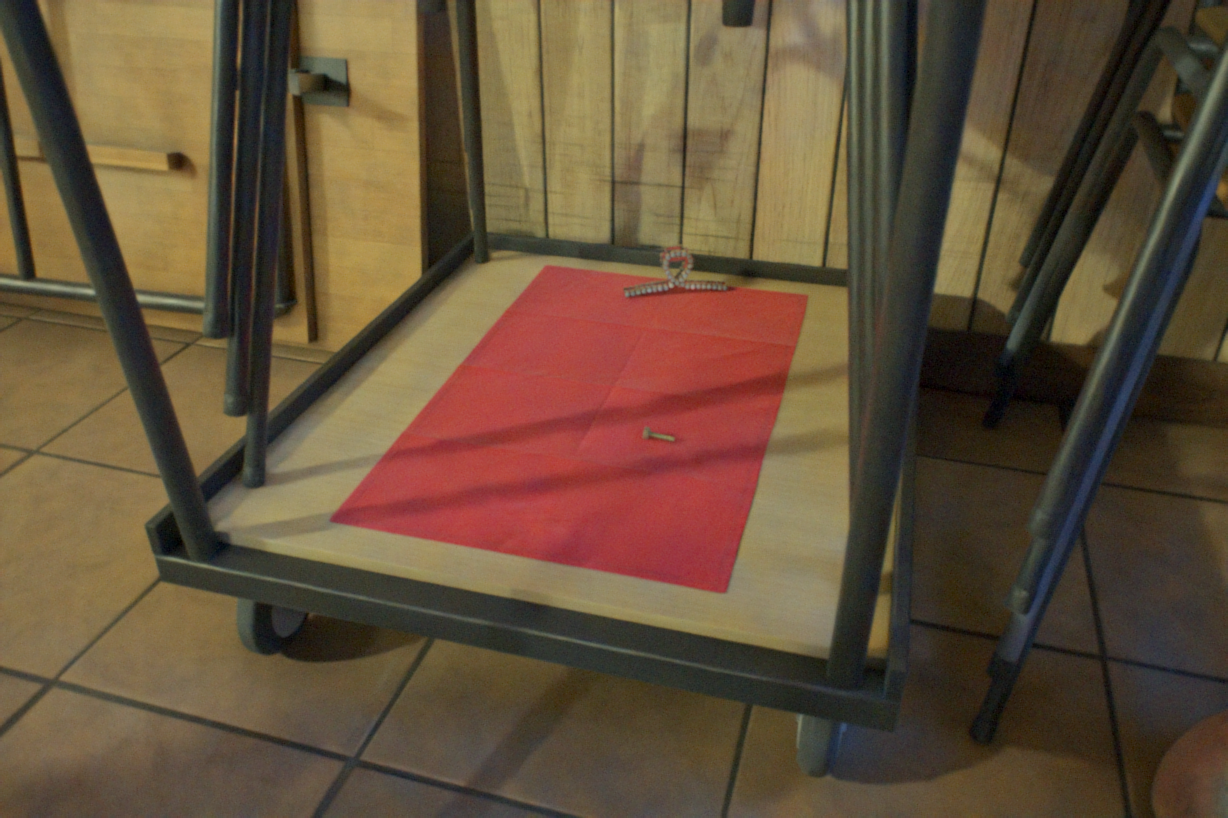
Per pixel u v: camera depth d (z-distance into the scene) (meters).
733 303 1.215
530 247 1.352
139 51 1.373
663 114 1.291
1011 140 1.187
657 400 1.014
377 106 1.302
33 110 0.603
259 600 0.814
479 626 0.759
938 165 0.476
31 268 1.467
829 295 1.237
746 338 1.133
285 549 0.820
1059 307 1.267
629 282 1.269
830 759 0.769
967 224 1.249
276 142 0.771
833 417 0.987
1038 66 1.139
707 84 1.256
